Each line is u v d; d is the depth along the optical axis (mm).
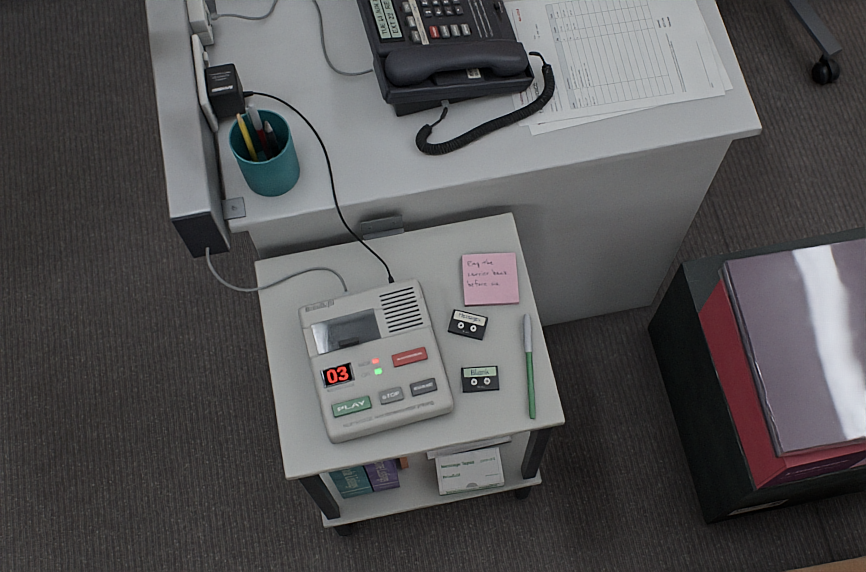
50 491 1979
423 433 1382
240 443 2010
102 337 2097
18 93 2322
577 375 2053
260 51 1500
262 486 1977
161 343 2090
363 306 1404
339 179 1418
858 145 2242
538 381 1408
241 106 1418
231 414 2032
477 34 1447
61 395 2051
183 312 2115
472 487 1738
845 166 2223
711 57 1483
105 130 2282
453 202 1485
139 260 2161
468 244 1487
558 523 1943
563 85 1468
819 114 2273
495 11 1474
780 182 2211
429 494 1768
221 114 1426
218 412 2034
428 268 1474
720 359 1668
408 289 1412
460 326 1430
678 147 1446
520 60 1418
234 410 2035
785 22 2367
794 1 2258
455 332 1428
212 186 1347
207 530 1947
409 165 1425
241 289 1433
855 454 1501
